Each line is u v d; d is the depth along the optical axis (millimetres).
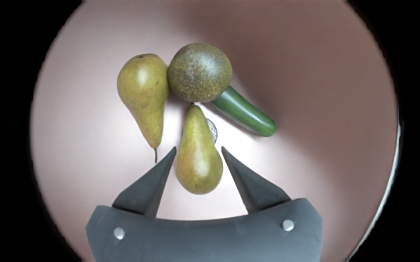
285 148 211
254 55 170
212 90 105
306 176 161
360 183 51
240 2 82
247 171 94
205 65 89
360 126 68
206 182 136
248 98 223
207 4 88
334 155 119
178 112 193
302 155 181
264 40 138
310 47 98
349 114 88
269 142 230
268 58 164
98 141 106
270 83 196
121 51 92
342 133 106
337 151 114
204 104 206
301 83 156
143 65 88
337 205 76
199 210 189
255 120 187
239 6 90
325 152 138
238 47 164
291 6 58
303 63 129
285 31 104
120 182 129
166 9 78
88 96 78
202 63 88
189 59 86
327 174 123
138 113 117
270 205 54
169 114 188
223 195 214
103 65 81
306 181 156
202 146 147
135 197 53
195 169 135
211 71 92
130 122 156
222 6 92
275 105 212
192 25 121
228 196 214
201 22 119
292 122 198
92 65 64
